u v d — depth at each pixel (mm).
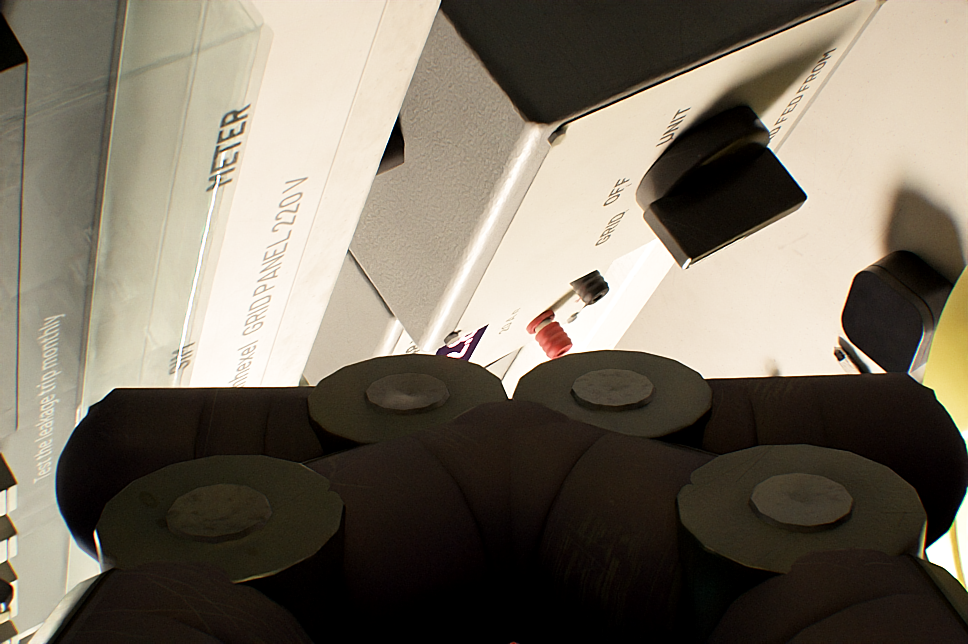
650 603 123
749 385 146
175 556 119
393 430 139
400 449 135
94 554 146
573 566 127
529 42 440
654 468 130
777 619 111
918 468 139
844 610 108
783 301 881
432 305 518
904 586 111
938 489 140
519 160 443
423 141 480
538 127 430
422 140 480
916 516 121
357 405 144
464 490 132
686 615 123
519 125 433
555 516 129
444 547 128
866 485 126
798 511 122
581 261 556
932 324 744
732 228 512
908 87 738
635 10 459
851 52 760
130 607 112
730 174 524
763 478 128
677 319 973
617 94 442
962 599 113
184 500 126
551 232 508
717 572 118
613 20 454
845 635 106
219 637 111
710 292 934
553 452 134
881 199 784
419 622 127
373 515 127
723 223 512
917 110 739
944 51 709
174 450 142
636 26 455
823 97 789
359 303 610
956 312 593
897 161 764
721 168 517
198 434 143
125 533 123
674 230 505
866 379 147
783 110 551
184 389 151
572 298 707
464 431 137
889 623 106
